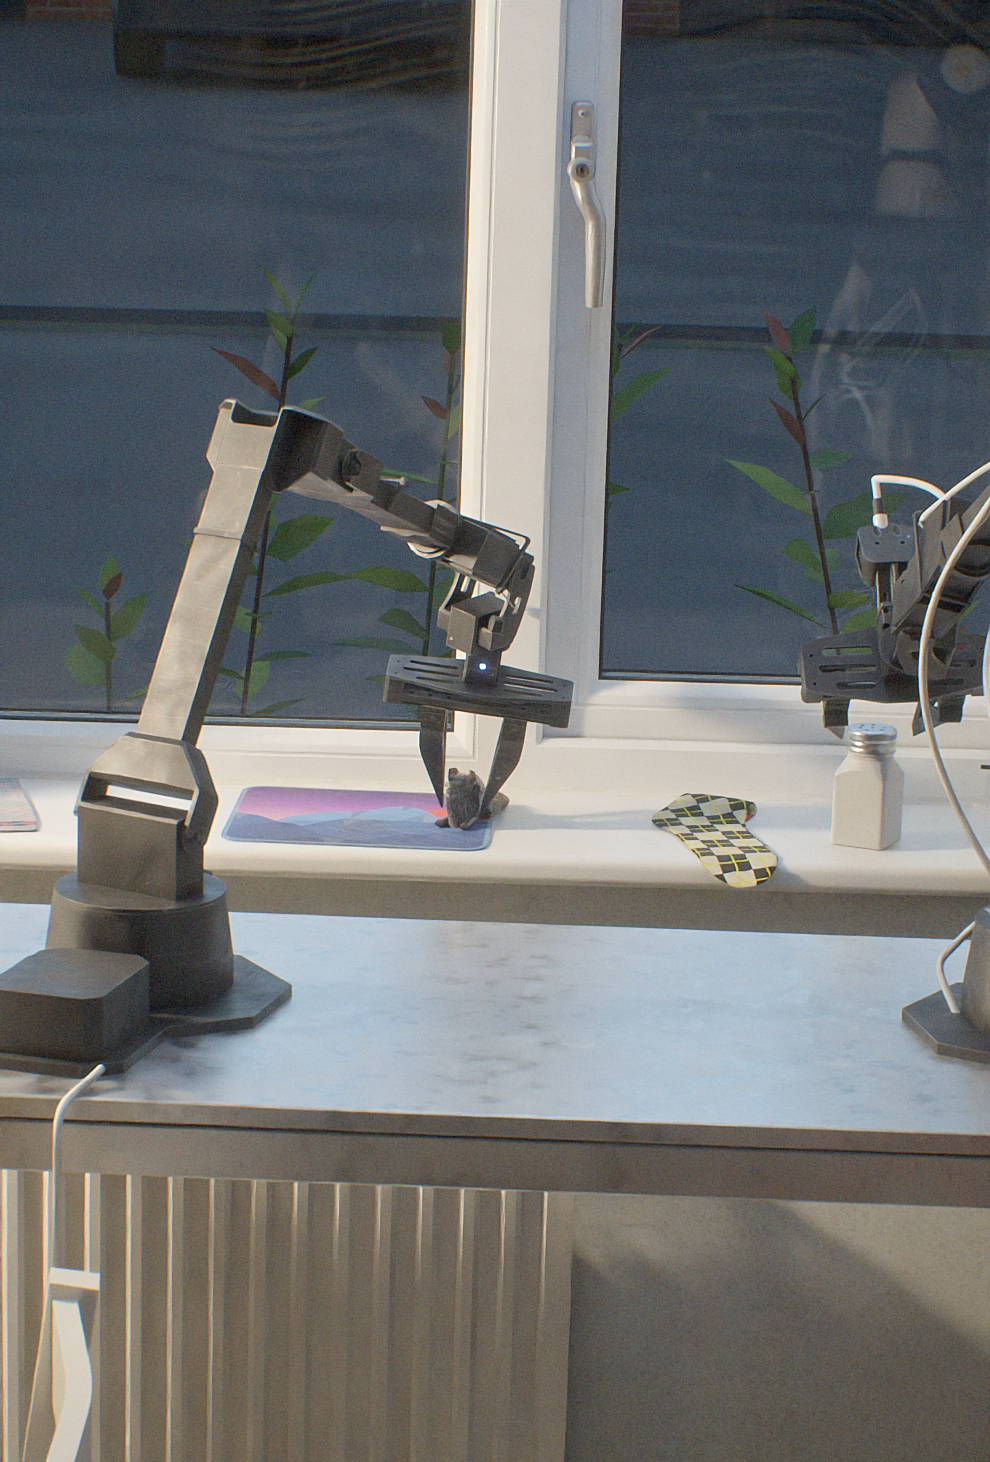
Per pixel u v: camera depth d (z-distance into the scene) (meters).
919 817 3.617
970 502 3.218
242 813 3.545
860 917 3.502
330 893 3.490
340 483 3.153
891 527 3.405
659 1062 3.001
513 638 3.449
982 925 3.067
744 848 3.481
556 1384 3.507
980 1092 2.957
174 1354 3.495
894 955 3.287
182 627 3.101
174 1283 3.481
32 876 3.482
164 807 3.080
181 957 3.050
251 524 3.107
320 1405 3.515
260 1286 3.482
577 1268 3.570
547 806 3.611
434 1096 2.909
